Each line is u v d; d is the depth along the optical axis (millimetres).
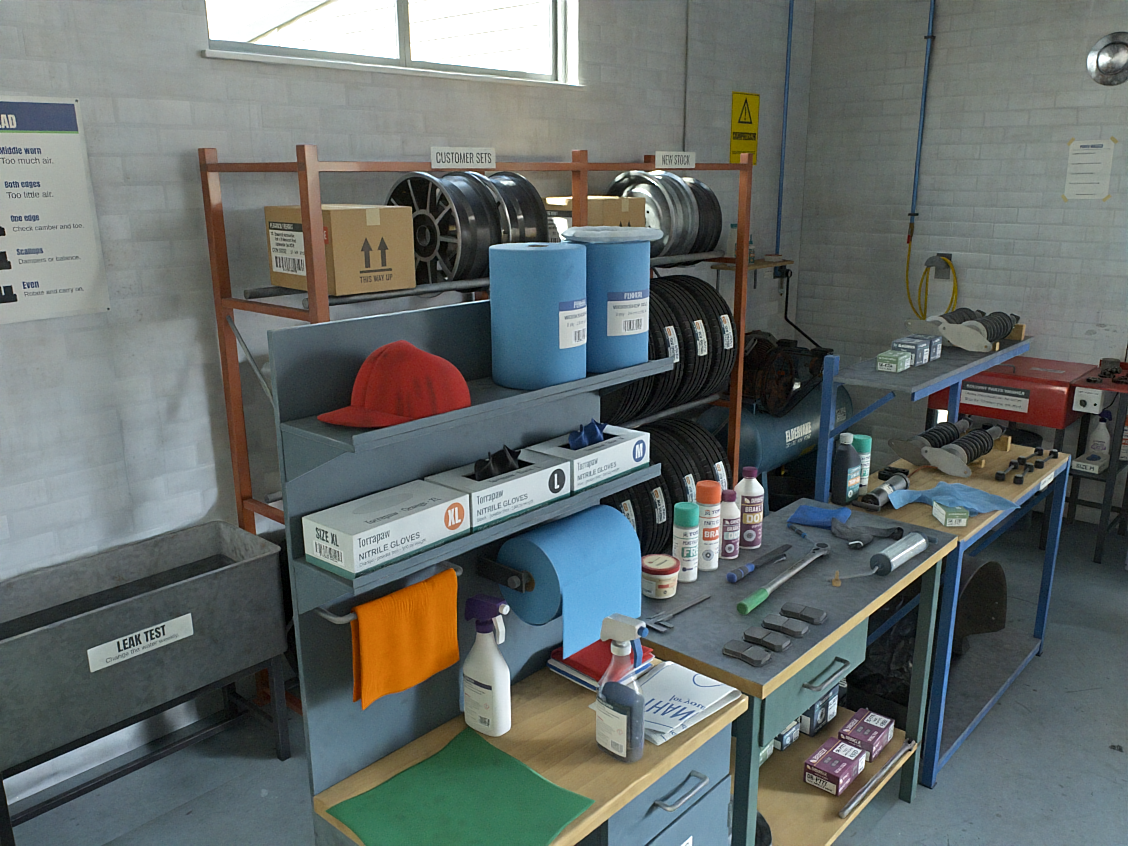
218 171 2957
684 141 4970
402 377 1401
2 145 2626
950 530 2880
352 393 1446
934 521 2954
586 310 1674
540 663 2009
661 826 1787
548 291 1581
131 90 2862
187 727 3384
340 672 1602
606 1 4352
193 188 3059
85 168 2798
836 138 5817
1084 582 4543
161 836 2830
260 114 3187
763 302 5910
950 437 3604
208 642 2876
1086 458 4839
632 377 1758
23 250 2713
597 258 1702
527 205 3479
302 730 3364
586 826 1545
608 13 4376
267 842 2803
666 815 1794
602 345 1744
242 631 2959
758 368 4979
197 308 3142
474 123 3893
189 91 2993
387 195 3412
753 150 5501
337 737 1623
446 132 3792
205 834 2838
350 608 1593
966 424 3781
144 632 2714
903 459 3587
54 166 2734
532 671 1993
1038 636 3843
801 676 2134
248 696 3571
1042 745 3260
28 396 2801
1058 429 4751
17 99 2634
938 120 5395
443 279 3579
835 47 5702
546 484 1696
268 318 3346
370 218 2928
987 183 5291
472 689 1767
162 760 3195
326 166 2686
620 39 4470
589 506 2038
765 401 4972
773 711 2056
